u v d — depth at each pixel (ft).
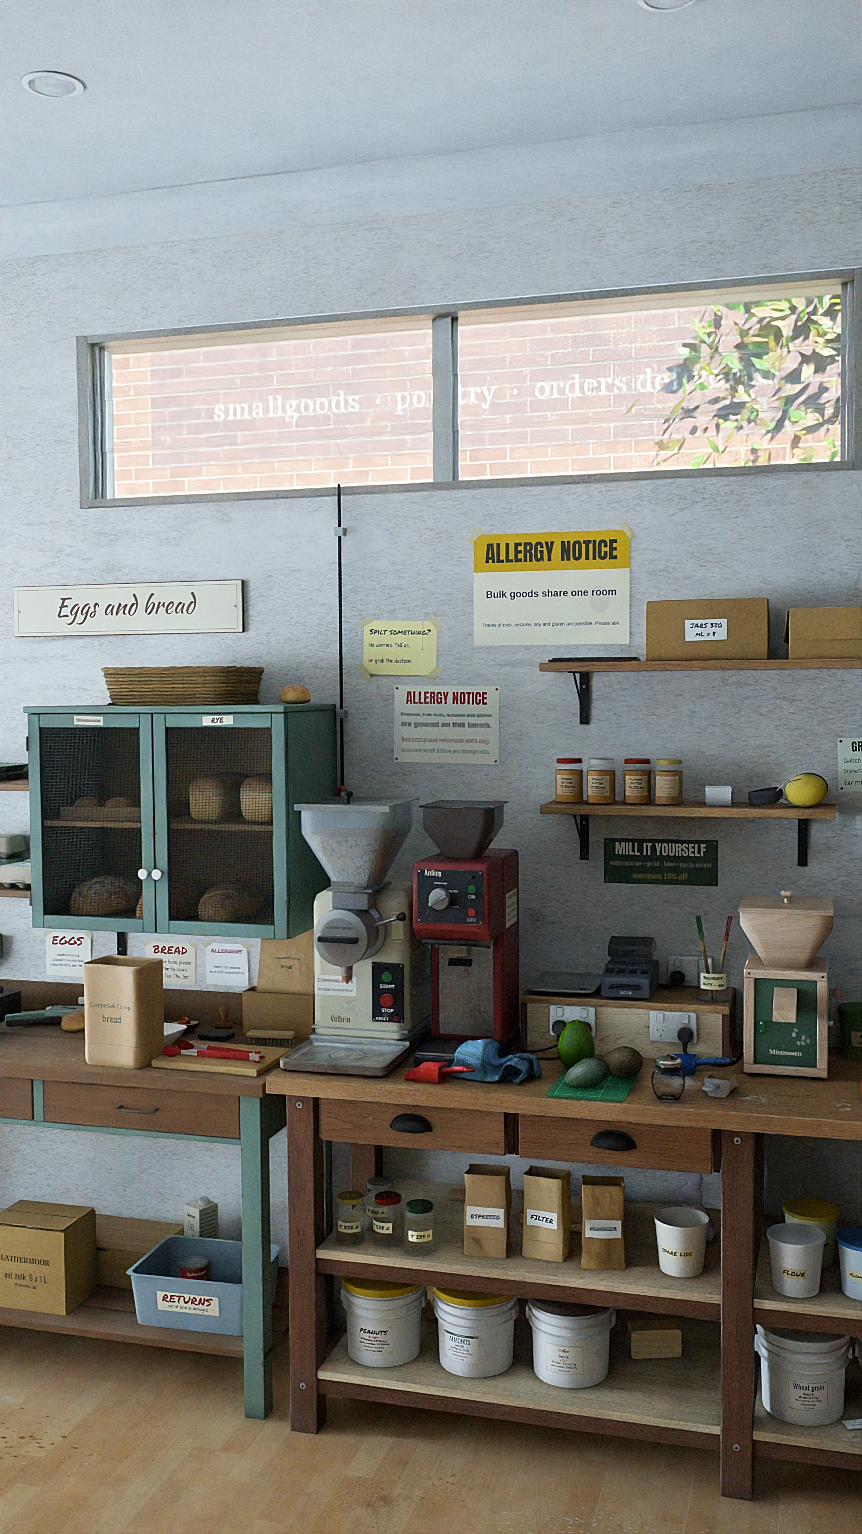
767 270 11.199
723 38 9.543
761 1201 11.297
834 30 9.439
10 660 13.331
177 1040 12.222
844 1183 11.393
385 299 12.105
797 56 9.822
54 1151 13.470
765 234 11.189
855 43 9.631
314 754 11.891
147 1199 13.211
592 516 11.695
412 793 12.265
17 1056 11.720
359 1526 9.685
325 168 11.814
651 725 11.645
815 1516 9.763
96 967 11.383
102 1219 13.020
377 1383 10.727
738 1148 9.843
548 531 11.806
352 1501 9.985
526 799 11.978
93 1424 11.065
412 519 12.137
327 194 12.113
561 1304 10.588
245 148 11.407
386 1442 10.768
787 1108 9.681
